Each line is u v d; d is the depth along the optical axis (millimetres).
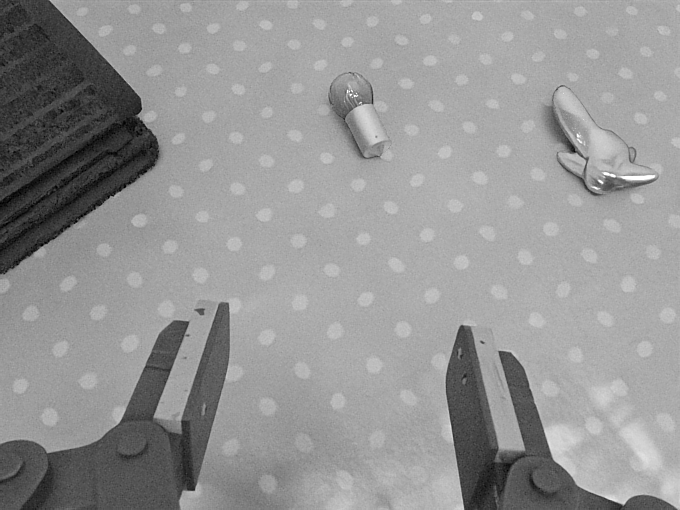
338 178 287
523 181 287
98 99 245
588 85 312
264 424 240
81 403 243
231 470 232
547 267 268
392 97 308
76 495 95
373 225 277
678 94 310
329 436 238
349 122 286
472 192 284
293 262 268
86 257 268
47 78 248
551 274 267
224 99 306
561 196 284
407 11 332
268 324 257
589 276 267
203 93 308
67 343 253
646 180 274
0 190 228
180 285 263
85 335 255
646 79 313
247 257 269
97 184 277
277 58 318
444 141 296
